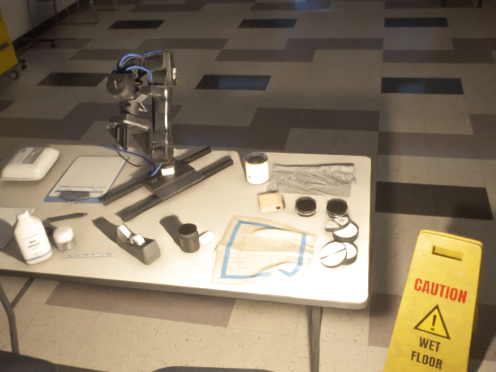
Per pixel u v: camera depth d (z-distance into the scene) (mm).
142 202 1919
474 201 2967
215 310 2464
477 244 1790
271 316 2407
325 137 3677
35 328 2464
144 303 2537
